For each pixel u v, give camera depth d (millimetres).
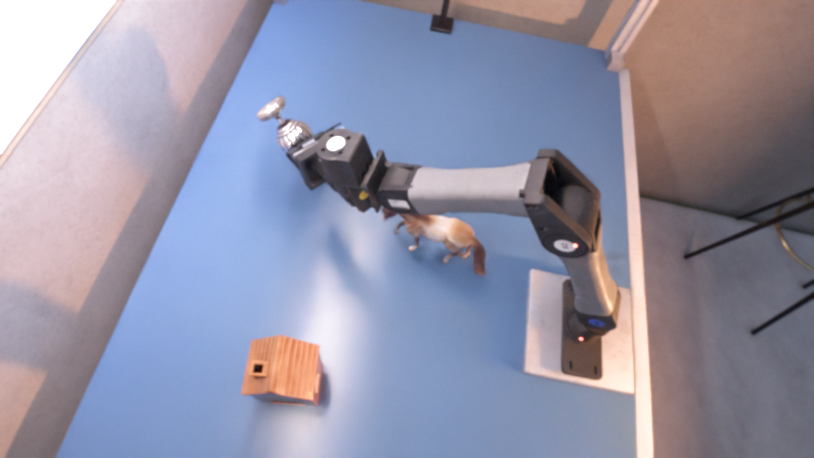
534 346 852
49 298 758
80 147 757
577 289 699
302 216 955
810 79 1306
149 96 916
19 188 653
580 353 843
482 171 604
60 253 763
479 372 839
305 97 1102
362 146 658
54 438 839
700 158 1689
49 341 778
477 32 1256
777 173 1671
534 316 879
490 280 924
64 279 785
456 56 1207
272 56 1155
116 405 764
